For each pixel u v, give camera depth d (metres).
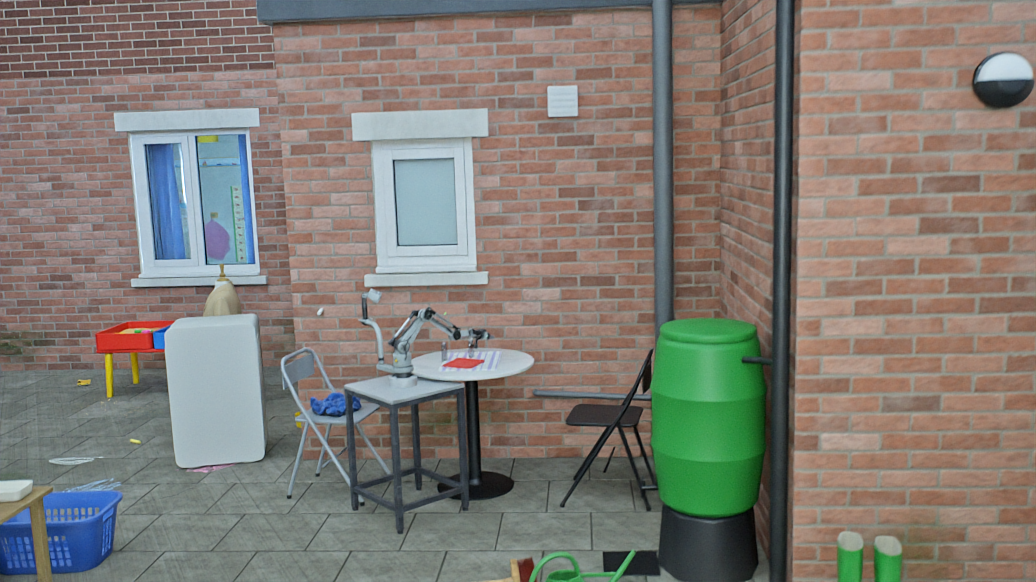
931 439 3.444
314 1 5.127
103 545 4.431
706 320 3.948
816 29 3.244
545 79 5.183
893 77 3.253
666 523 3.994
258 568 4.150
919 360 3.402
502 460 5.511
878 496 3.491
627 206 5.265
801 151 3.309
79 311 8.245
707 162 5.199
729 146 4.848
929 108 3.259
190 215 8.091
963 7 3.201
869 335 3.400
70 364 8.331
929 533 3.500
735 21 4.606
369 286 5.378
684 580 3.894
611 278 5.336
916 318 3.377
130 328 7.739
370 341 5.486
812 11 3.233
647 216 5.265
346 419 4.725
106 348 7.208
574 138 5.224
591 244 5.313
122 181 8.033
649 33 5.108
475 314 5.421
